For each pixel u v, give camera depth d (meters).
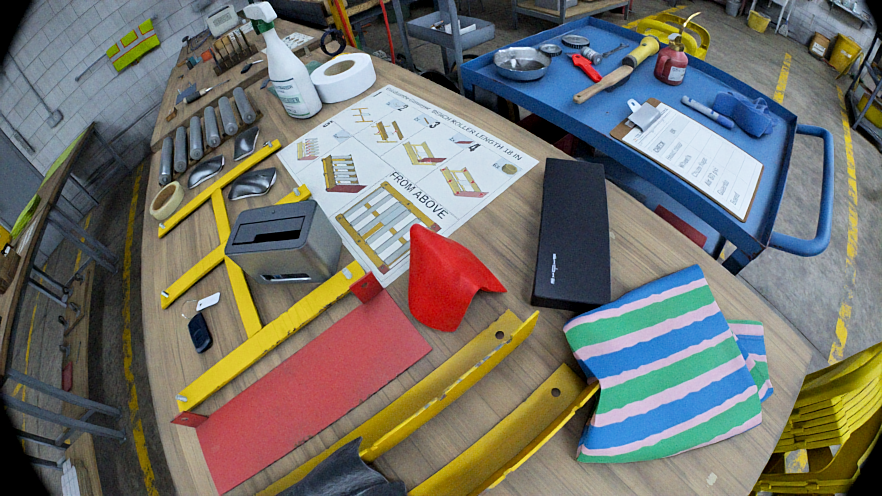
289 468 0.266
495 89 0.693
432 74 1.198
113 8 1.577
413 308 0.341
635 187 0.893
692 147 0.525
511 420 0.276
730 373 0.238
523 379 0.301
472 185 0.462
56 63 1.389
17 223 1.034
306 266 0.366
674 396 0.241
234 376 0.325
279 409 0.304
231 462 0.266
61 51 1.372
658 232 0.373
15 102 1.167
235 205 0.523
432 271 0.307
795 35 2.837
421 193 0.467
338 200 0.484
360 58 0.687
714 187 0.462
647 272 0.345
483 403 0.293
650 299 0.302
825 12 2.094
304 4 1.252
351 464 0.216
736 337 0.263
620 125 0.583
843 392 0.248
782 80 2.061
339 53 0.869
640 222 0.386
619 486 0.220
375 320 0.358
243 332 0.370
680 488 0.202
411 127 0.568
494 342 0.326
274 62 0.549
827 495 0.264
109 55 1.773
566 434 0.261
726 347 0.256
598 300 0.307
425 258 0.314
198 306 0.398
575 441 0.256
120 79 2.051
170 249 0.488
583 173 0.410
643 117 0.575
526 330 0.292
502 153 0.494
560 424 0.218
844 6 1.678
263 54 1.015
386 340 0.342
